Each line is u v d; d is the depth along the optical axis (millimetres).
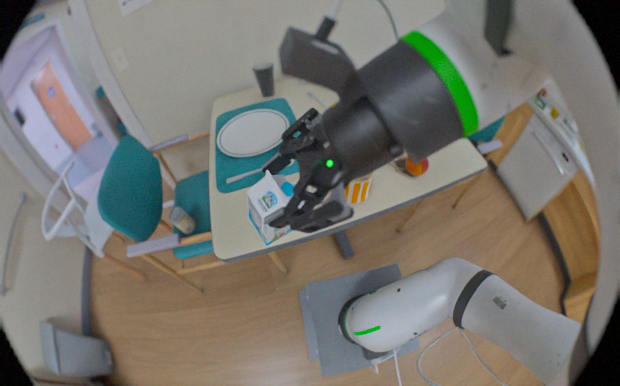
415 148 134
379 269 574
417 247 1150
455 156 574
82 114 2062
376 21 759
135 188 642
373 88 126
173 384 692
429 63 100
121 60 516
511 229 1099
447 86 98
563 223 746
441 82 100
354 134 153
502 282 223
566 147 540
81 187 1734
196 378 745
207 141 1090
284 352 872
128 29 429
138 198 644
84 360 426
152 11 427
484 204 1262
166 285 1084
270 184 267
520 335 124
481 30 57
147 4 389
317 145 205
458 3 55
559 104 642
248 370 807
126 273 1112
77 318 693
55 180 839
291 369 813
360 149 157
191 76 759
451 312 283
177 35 573
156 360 772
